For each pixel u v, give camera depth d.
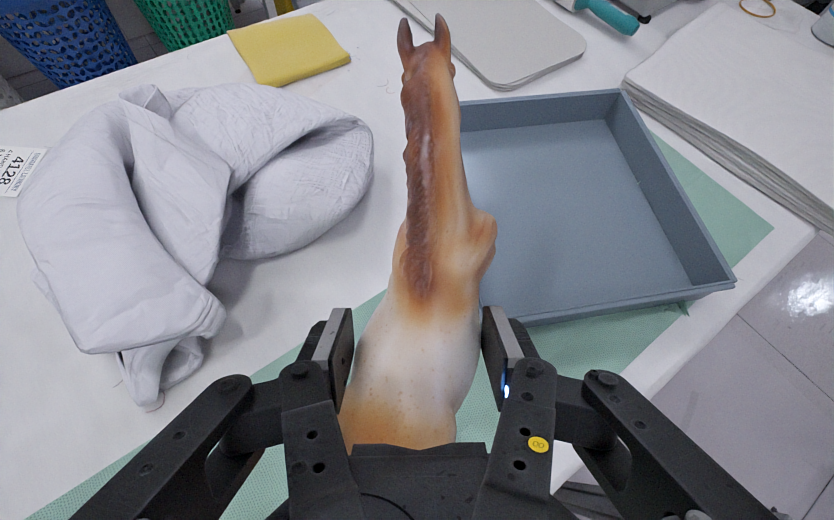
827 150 0.506
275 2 1.889
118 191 0.321
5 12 1.192
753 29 0.622
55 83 1.471
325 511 0.064
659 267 0.453
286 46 0.584
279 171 0.389
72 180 0.310
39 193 0.305
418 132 0.122
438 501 0.075
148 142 0.326
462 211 0.138
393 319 0.144
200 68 0.566
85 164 0.318
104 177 0.319
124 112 0.364
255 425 0.105
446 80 0.126
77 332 0.285
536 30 0.629
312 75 0.569
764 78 0.567
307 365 0.111
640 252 0.461
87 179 0.313
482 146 0.522
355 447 0.088
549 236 0.463
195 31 1.541
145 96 0.355
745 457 1.167
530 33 0.624
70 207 0.302
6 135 0.491
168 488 0.079
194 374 0.376
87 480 0.330
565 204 0.486
